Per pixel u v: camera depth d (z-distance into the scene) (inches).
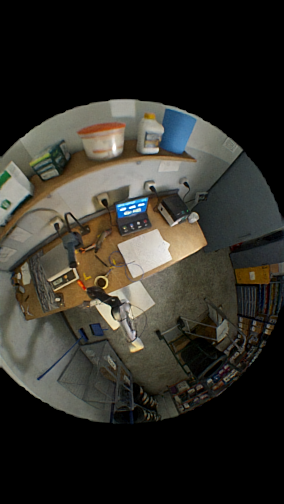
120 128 4.80
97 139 5.77
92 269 32.03
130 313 35.46
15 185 5.09
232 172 17.35
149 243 33.01
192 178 27.83
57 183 8.90
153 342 61.37
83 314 63.60
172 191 33.93
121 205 25.68
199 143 10.03
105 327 62.75
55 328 46.99
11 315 22.23
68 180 9.33
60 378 20.91
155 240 33.10
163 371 56.60
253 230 22.13
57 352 35.61
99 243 29.87
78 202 24.38
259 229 17.95
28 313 28.94
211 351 33.88
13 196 6.09
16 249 24.03
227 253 69.92
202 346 42.70
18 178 4.88
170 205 28.75
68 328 58.87
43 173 7.55
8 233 16.12
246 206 20.94
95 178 19.09
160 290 66.10
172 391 40.71
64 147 6.68
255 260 37.73
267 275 25.20
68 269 29.72
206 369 23.87
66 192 18.94
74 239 16.36
